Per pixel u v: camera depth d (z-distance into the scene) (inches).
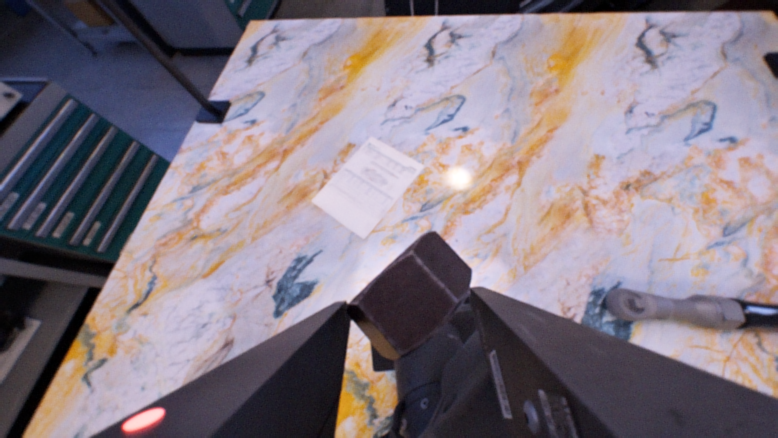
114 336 16.07
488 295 3.85
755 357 12.63
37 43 96.64
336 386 3.65
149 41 17.21
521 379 2.44
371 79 22.98
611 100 19.62
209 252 17.75
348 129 20.93
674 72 20.12
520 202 17.05
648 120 18.61
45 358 41.81
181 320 16.07
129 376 15.05
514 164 18.22
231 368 2.43
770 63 19.32
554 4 39.95
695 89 19.30
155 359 15.29
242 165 20.50
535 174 17.75
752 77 19.25
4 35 101.82
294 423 2.47
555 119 19.41
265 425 2.06
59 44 94.70
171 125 71.54
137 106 76.19
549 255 15.53
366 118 21.22
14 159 35.22
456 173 18.37
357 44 25.11
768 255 14.38
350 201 18.25
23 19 105.60
